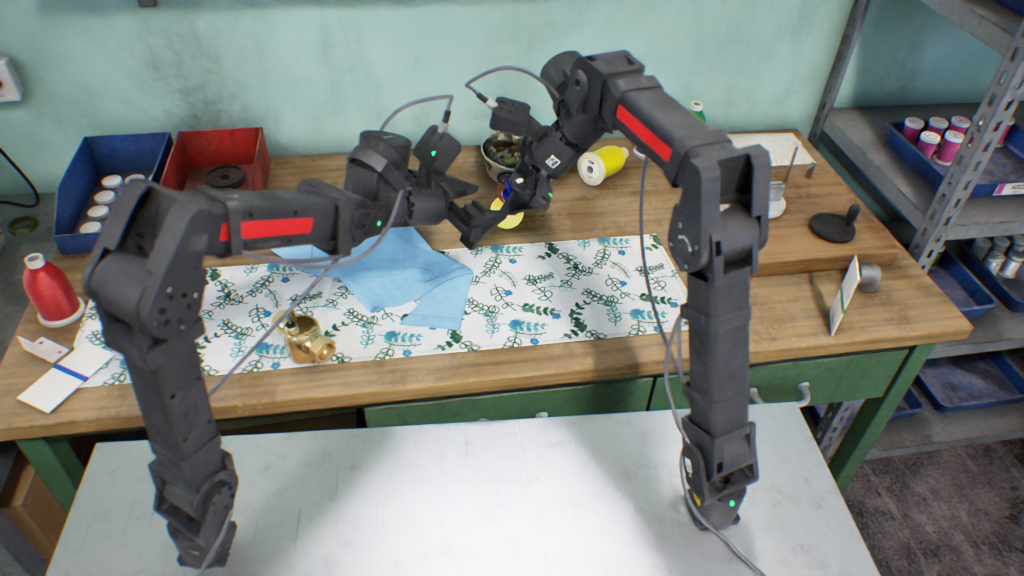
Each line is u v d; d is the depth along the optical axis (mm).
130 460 914
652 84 791
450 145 867
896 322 1155
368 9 1291
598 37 1403
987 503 1890
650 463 944
